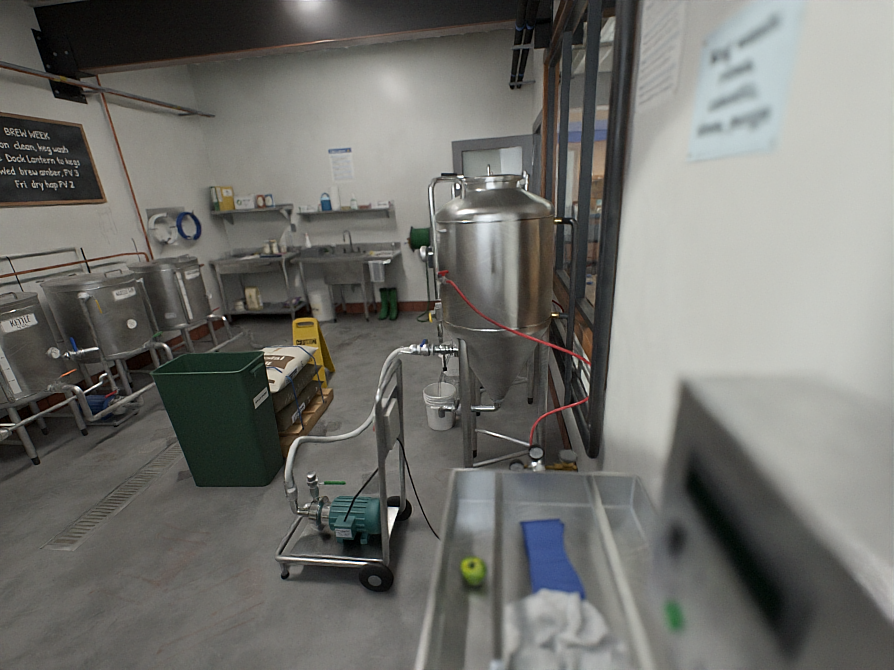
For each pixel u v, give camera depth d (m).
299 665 1.470
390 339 4.694
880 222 0.424
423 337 4.693
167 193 4.668
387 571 1.676
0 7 3.121
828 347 0.494
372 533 1.801
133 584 1.828
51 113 3.467
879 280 0.426
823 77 0.496
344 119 4.980
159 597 1.759
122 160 4.065
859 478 0.296
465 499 1.273
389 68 4.732
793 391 0.416
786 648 0.286
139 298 3.451
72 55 3.419
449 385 2.925
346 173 5.196
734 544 0.347
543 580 0.982
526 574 1.021
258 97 5.008
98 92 3.700
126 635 1.611
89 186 3.759
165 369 2.268
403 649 1.501
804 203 0.530
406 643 1.520
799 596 0.272
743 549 0.334
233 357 2.396
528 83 4.327
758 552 0.315
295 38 3.190
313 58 4.789
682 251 0.886
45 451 2.895
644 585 0.975
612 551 0.937
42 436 3.094
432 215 1.680
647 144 1.086
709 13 0.761
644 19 1.091
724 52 0.708
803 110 0.529
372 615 1.629
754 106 0.627
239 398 2.175
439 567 0.924
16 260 3.203
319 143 5.111
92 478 2.571
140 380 3.994
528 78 4.602
